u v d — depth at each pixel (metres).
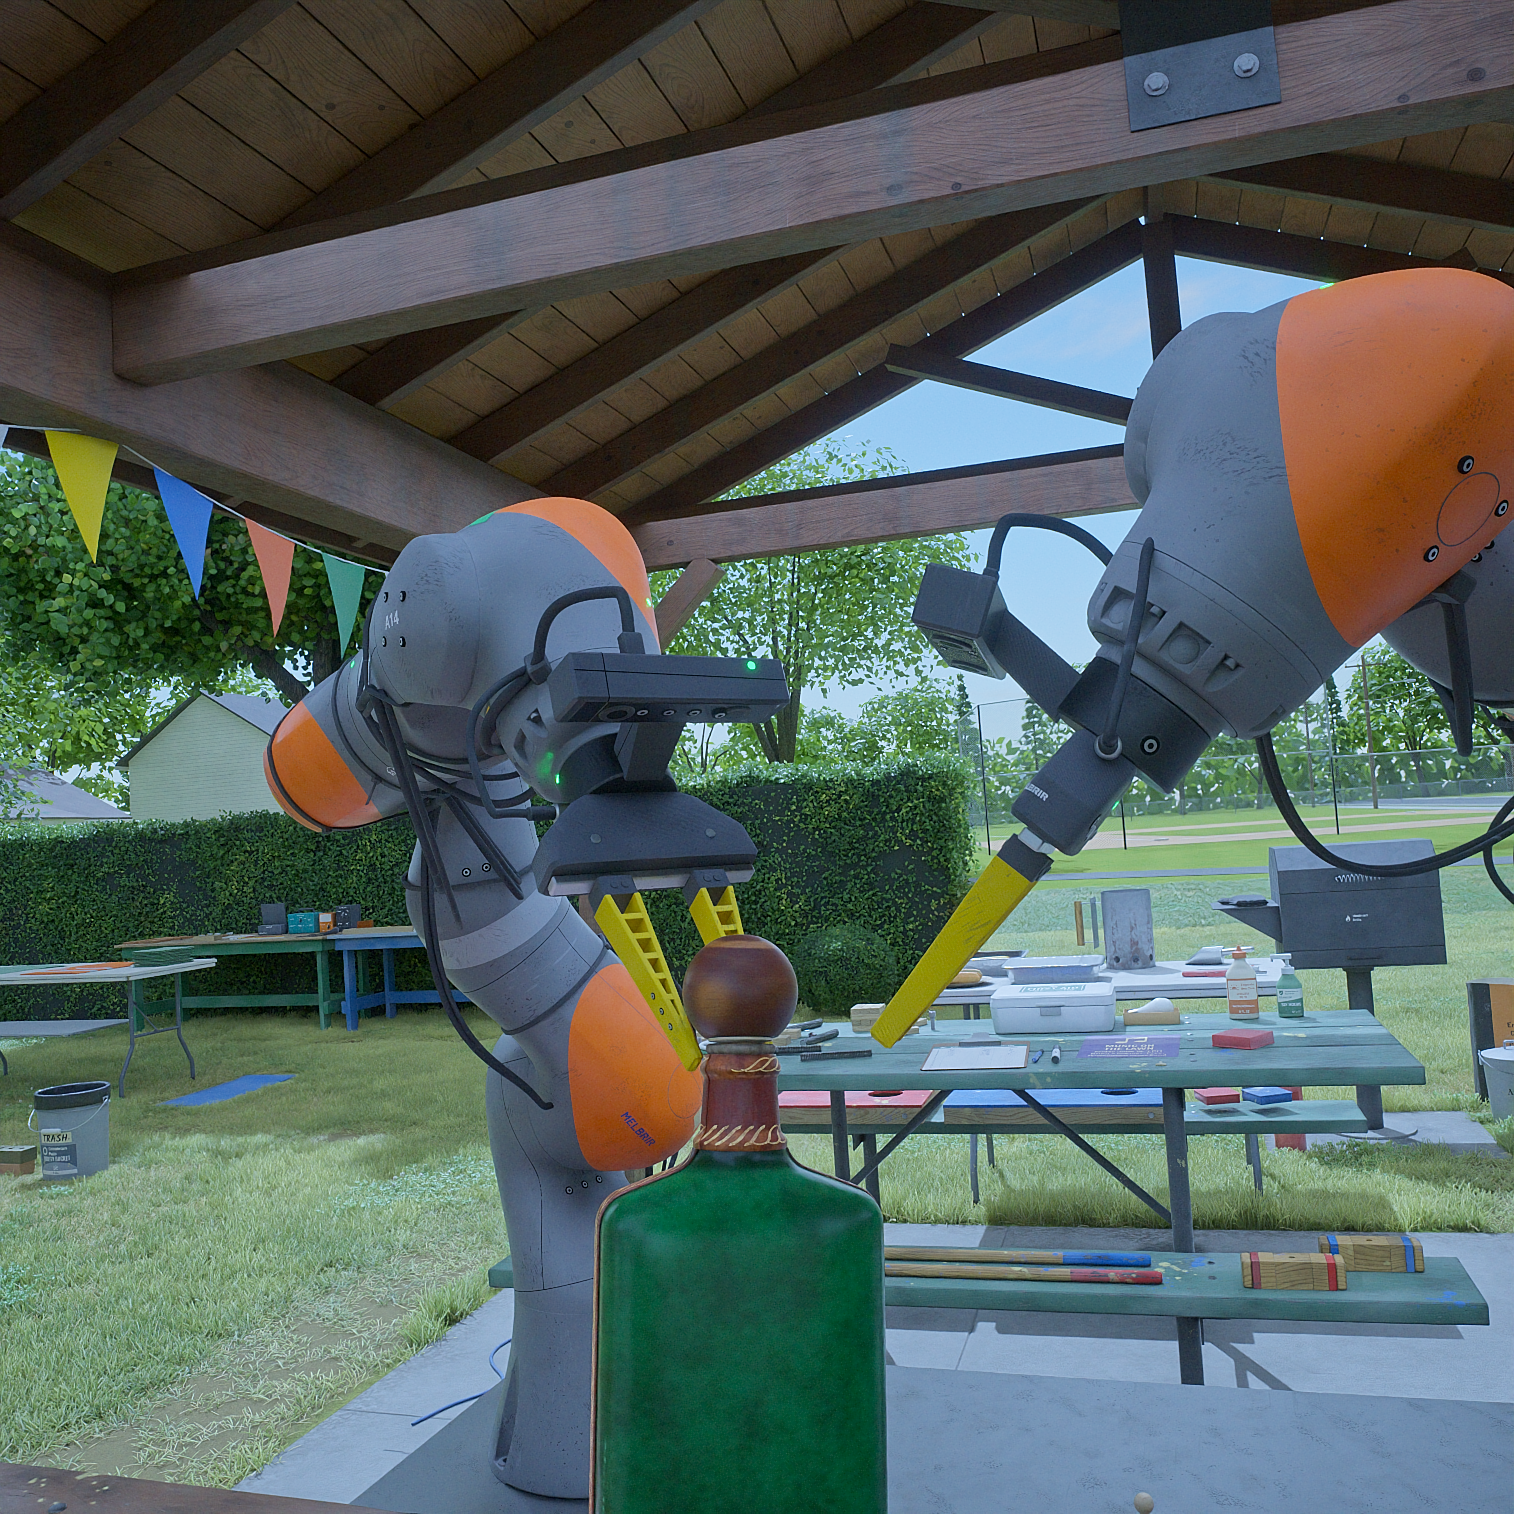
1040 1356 3.068
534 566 0.740
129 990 7.450
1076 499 3.907
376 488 3.109
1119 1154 4.692
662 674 0.648
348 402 3.023
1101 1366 2.987
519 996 1.181
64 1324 3.594
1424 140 3.365
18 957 11.457
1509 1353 2.879
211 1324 3.604
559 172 2.058
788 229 1.943
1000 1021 3.194
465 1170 5.168
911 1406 1.320
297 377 2.841
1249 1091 3.503
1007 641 0.566
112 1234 4.581
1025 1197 4.276
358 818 1.059
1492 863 0.970
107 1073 8.219
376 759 0.976
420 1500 1.188
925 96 1.885
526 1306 1.243
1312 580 0.501
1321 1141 4.792
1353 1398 1.263
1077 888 20.832
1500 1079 4.813
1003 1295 2.302
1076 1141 3.003
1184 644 0.516
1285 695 0.522
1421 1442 1.165
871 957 8.489
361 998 9.744
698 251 1.995
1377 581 0.504
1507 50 1.655
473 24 2.328
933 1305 2.338
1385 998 7.776
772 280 3.439
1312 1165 4.388
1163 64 1.781
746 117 2.884
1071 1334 3.185
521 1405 1.223
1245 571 0.505
